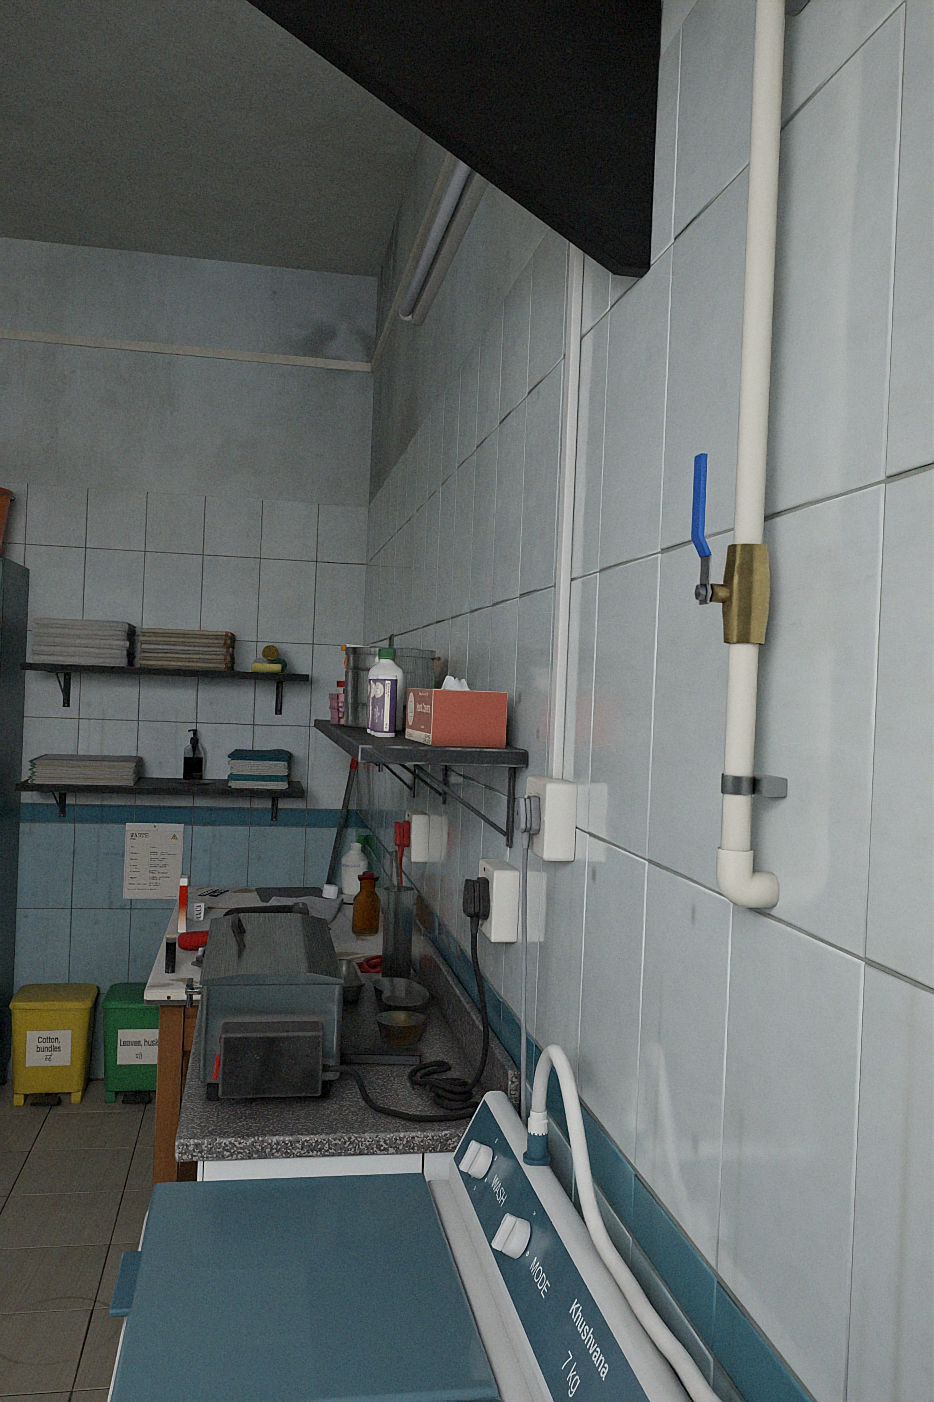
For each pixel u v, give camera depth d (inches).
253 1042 61.39
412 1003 85.17
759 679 34.81
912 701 26.68
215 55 108.74
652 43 46.16
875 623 28.42
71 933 159.37
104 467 159.49
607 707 49.71
